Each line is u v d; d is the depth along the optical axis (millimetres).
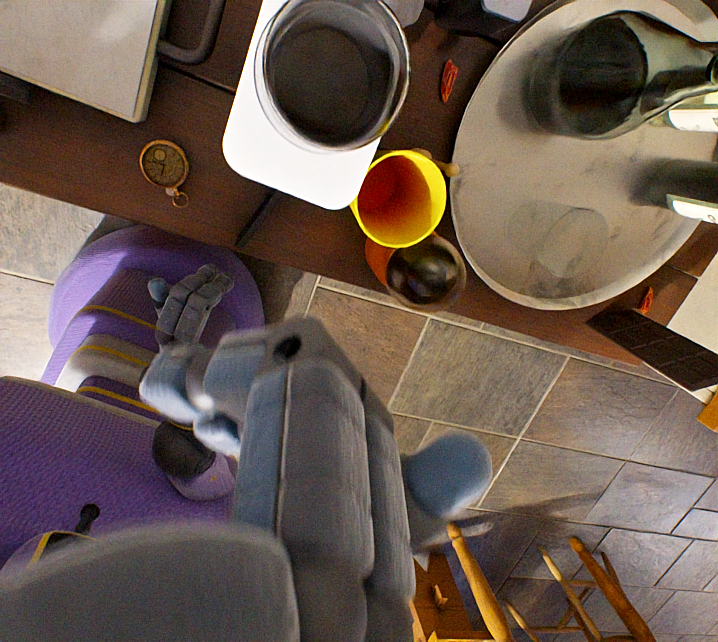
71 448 529
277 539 58
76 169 427
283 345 90
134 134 424
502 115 476
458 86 459
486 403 1744
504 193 514
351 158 266
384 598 70
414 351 1580
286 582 52
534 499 2050
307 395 73
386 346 1545
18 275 1227
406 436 1740
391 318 1501
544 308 574
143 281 1063
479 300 575
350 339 1506
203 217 468
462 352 1617
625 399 1879
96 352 815
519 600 2387
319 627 52
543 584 2364
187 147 437
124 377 832
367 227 406
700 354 513
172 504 550
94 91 365
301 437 68
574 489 2073
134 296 979
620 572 2456
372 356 1552
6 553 430
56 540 383
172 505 549
